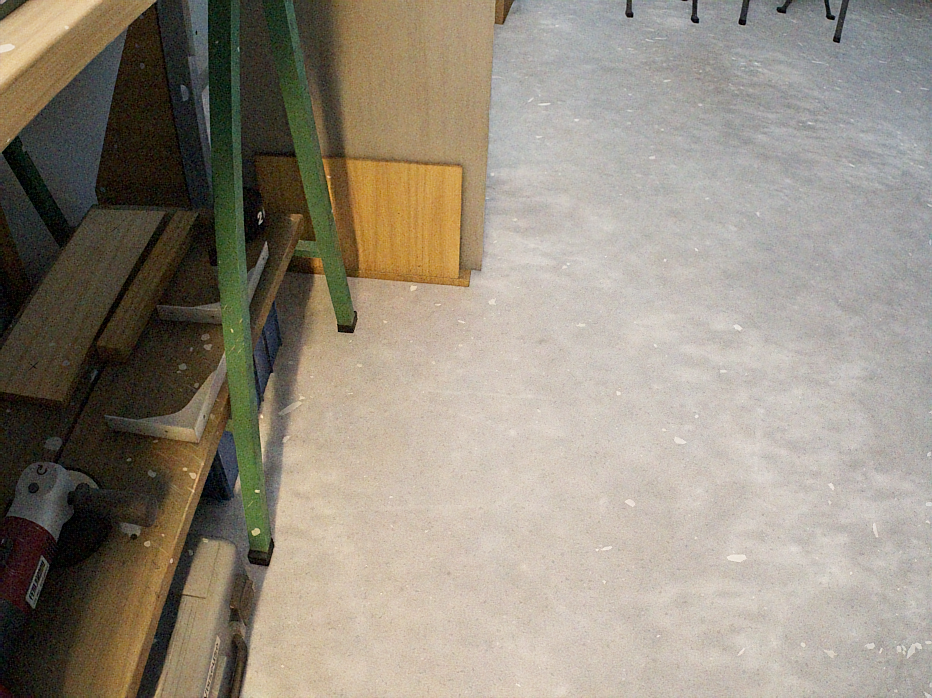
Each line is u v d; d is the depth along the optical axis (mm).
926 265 1618
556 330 1423
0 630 635
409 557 1085
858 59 2471
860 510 1146
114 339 979
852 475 1197
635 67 2239
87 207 1529
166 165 1444
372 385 1315
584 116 1998
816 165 1897
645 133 1950
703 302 1492
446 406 1288
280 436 1230
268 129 1306
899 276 1583
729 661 970
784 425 1274
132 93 1337
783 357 1391
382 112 1263
